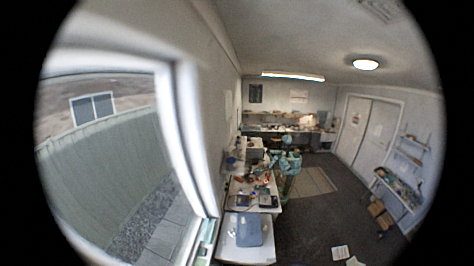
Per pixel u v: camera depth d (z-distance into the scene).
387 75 0.646
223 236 0.679
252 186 1.264
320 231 1.002
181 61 0.394
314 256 0.672
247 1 0.344
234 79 1.665
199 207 0.682
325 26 0.424
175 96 0.447
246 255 0.518
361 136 1.895
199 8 0.334
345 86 2.383
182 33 0.228
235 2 0.352
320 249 0.736
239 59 1.437
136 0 0.064
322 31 0.491
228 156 1.011
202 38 0.353
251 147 1.756
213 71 0.690
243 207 0.972
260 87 3.094
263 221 0.815
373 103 1.496
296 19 0.444
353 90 2.085
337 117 2.868
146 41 0.127
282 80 2.953
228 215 0.889
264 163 1.639
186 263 0.360
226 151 1.000
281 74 2.059
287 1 0.308
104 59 0.123
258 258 0.488
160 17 0.136
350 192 1.489
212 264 0.491
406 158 0.530
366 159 1.670
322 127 3.246
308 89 2.940
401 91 0.675
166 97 0.414
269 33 0.677
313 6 0.291
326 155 2.978
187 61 0.392
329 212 1.262
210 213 0.767
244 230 0.647
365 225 0.713
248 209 0.951
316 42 0.676
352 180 1.770
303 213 1.391
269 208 0.950
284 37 0.712
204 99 0.580
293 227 1.192
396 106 0.866
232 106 1.554
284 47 0.921
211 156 0.713
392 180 0.676
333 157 2.817
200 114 0.502
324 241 0.827
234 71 1.634
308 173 2.334
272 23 0.535
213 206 0.714
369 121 1.657
